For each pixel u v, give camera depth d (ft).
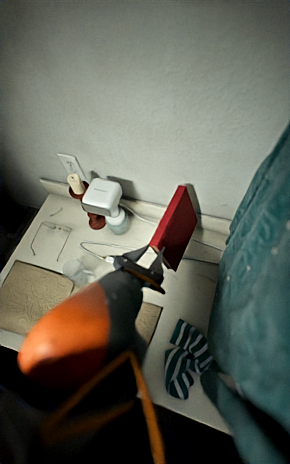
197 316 2.465
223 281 2.109
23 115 2.145
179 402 2.133
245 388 0.872
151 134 1.886
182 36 1.243
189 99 1.531
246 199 1.891
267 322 0.794
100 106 1.793
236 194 2.233
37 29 1.442
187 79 1.424
